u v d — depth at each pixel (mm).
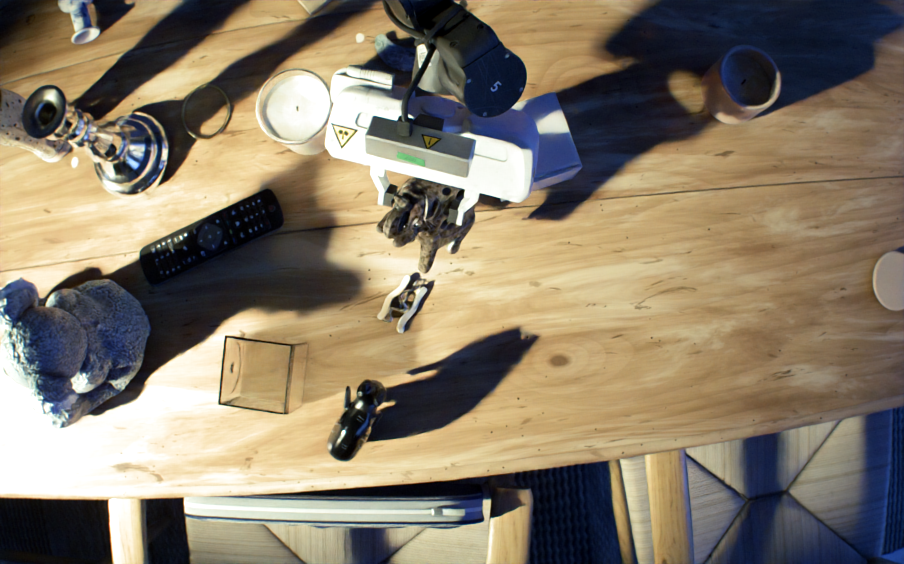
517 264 838
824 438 1158
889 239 840
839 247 839
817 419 833
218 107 846
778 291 837
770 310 836
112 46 849
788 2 852
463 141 591
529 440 830
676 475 889
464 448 829
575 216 840
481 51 533
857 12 853
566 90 846
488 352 834
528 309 836
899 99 848
